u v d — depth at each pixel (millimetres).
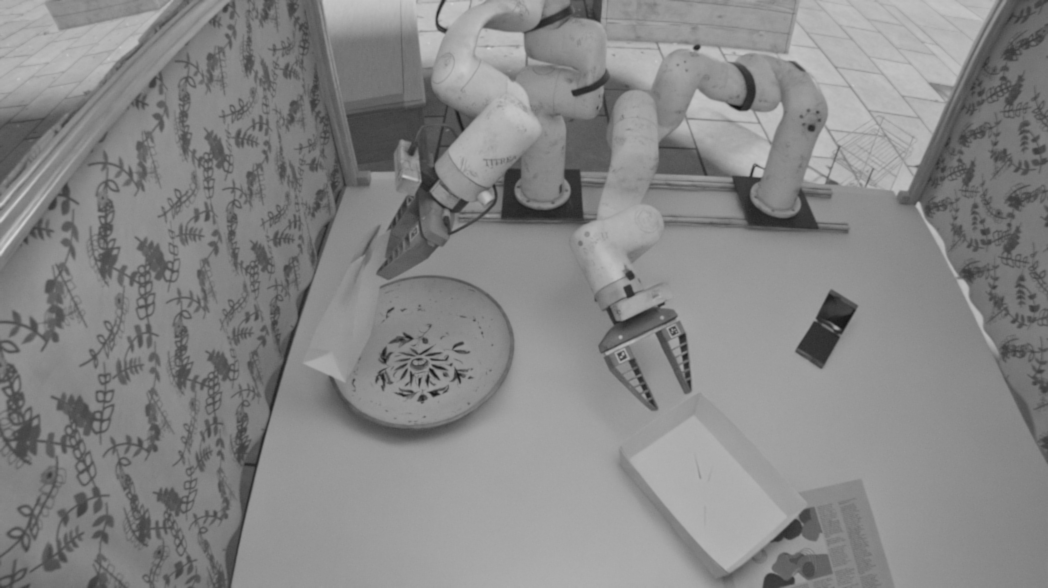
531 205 1310
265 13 936
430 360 1074
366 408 977
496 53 3751
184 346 755
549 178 1268
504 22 783
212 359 822
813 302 1161
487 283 1210
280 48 1011
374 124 1962
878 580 775
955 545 794
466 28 718
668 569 826
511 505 905
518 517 891
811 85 1097
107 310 580
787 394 1020
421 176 751
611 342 904
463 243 1287
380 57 2145
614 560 841
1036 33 913
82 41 4819
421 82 2005
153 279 673
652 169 1029
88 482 513
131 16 5126
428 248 778
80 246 530
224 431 881
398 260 797
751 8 3602
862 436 952
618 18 3745
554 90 1101
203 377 808
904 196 1357
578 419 1004
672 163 2929
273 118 1010
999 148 1032
